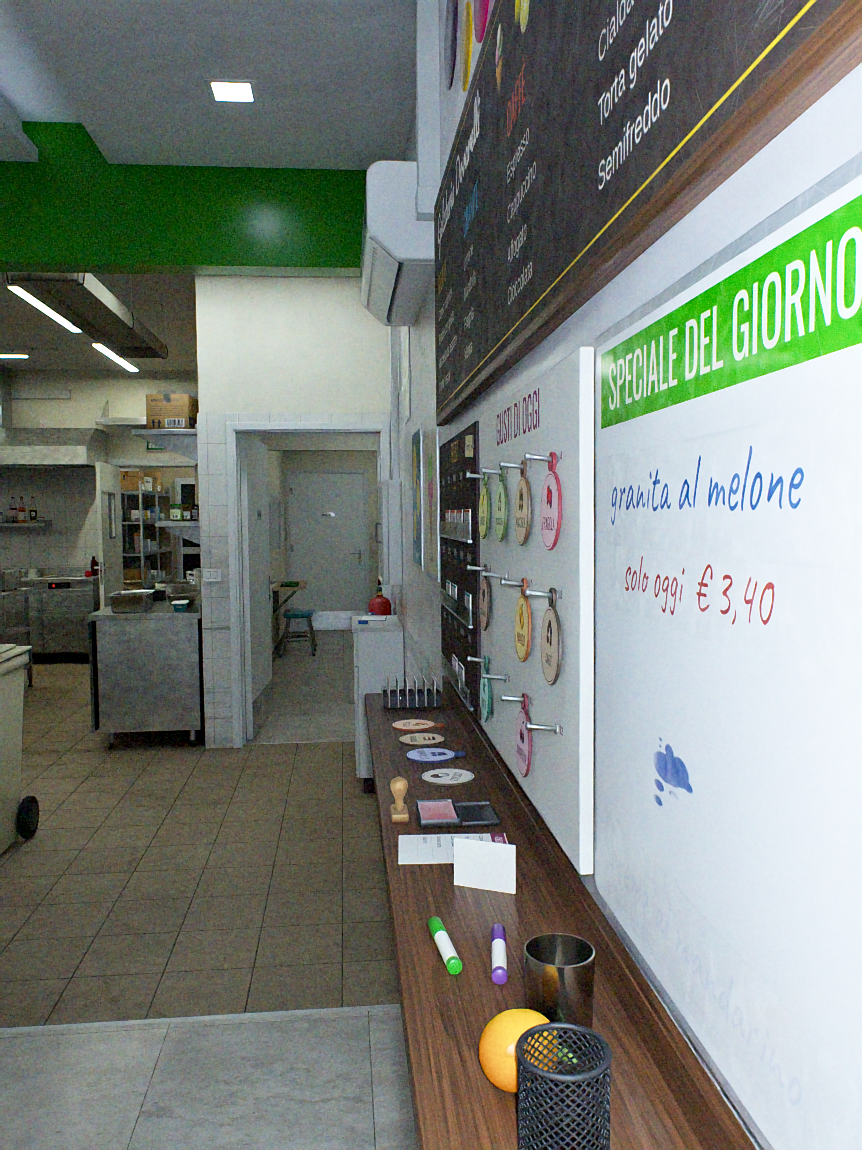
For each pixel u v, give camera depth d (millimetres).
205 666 5929
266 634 6808
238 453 5960
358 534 11962
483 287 1809
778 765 629
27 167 4359
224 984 2959
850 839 540
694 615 774
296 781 5207
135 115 3870
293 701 7446
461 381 2161
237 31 3207
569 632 1205
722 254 710
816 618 574
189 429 5878
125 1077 2473
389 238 2889
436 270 2675
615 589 998
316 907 3532
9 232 4370
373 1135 2232
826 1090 571
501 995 1035
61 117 4311
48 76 3909
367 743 4941
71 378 9963
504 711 1708
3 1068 2519
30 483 9979
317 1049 2593
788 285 603
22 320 7448
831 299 551
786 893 620
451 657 2545
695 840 781
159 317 7388
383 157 4352
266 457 6910
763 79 611
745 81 637
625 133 904
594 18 1006
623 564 968
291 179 4480
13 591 7804
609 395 1009
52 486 10003
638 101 864
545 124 1250
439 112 2807
